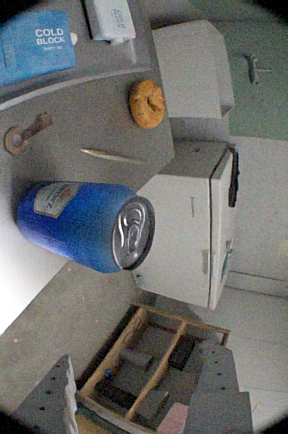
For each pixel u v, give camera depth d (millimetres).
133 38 264
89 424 1159
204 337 2133
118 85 276
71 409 55
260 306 2262
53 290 1307
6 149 162
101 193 138
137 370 1934
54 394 52
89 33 198
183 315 2438
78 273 1505
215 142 1690
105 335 1891
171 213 1394
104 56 235
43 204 156
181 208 1331
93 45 212
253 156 1588
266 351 1765
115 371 1874
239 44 1073
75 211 137
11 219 181
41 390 52
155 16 893
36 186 179
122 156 295
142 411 1301
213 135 1661
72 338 1493
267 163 1554
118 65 263
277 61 1013
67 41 153
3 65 110
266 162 1554
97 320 1754
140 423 1359
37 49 130
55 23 131
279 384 1383
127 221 145
